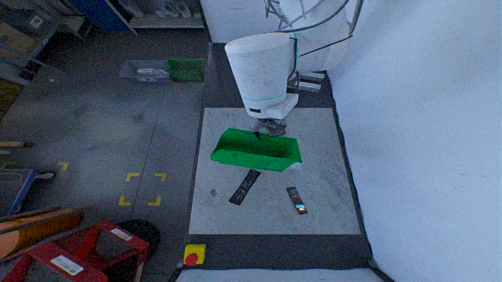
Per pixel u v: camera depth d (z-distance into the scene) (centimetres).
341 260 52.5
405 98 41.7
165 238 118.5
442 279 33.7
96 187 132.5
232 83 81.0
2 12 155.2
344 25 23.4
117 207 126.6
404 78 42.3
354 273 49.8
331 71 79.3
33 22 155.7
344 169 64.0
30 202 128.0
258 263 52.2
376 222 51.9
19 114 159.4
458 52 31.4
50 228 102.3
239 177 62.8
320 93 78.6
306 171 63.7
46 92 169.9
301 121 72.4
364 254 53.2
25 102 165.0
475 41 29.1
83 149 145.3
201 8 70.5
